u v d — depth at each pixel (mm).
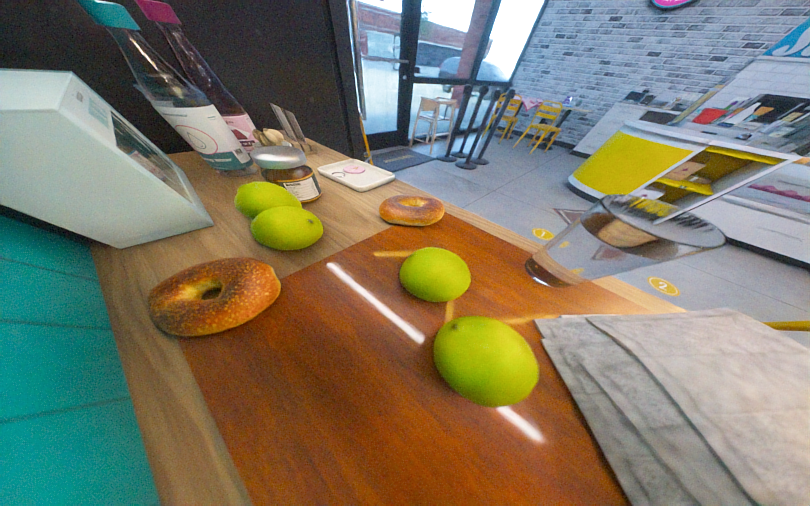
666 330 158
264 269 182
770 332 155
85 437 99
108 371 130
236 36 360
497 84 3344
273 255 225
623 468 117
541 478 117
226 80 391
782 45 2058
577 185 2201
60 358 117
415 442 123
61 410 100
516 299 208
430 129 2912
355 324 173
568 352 162
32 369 104
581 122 3392
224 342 154
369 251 239
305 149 426
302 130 546
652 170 1676
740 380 127
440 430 128
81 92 198
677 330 157
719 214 1671
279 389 136
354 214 295
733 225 1663
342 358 153
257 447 116
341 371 147
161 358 145
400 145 2961
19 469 79
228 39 357
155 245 220
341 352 156
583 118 3344
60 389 106
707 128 1622
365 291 198
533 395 147
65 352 121
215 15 331
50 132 136
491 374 104
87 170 158
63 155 146
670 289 1324
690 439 114
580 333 173
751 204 1538
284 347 155
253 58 393
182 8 308
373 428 126
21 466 80
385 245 249
